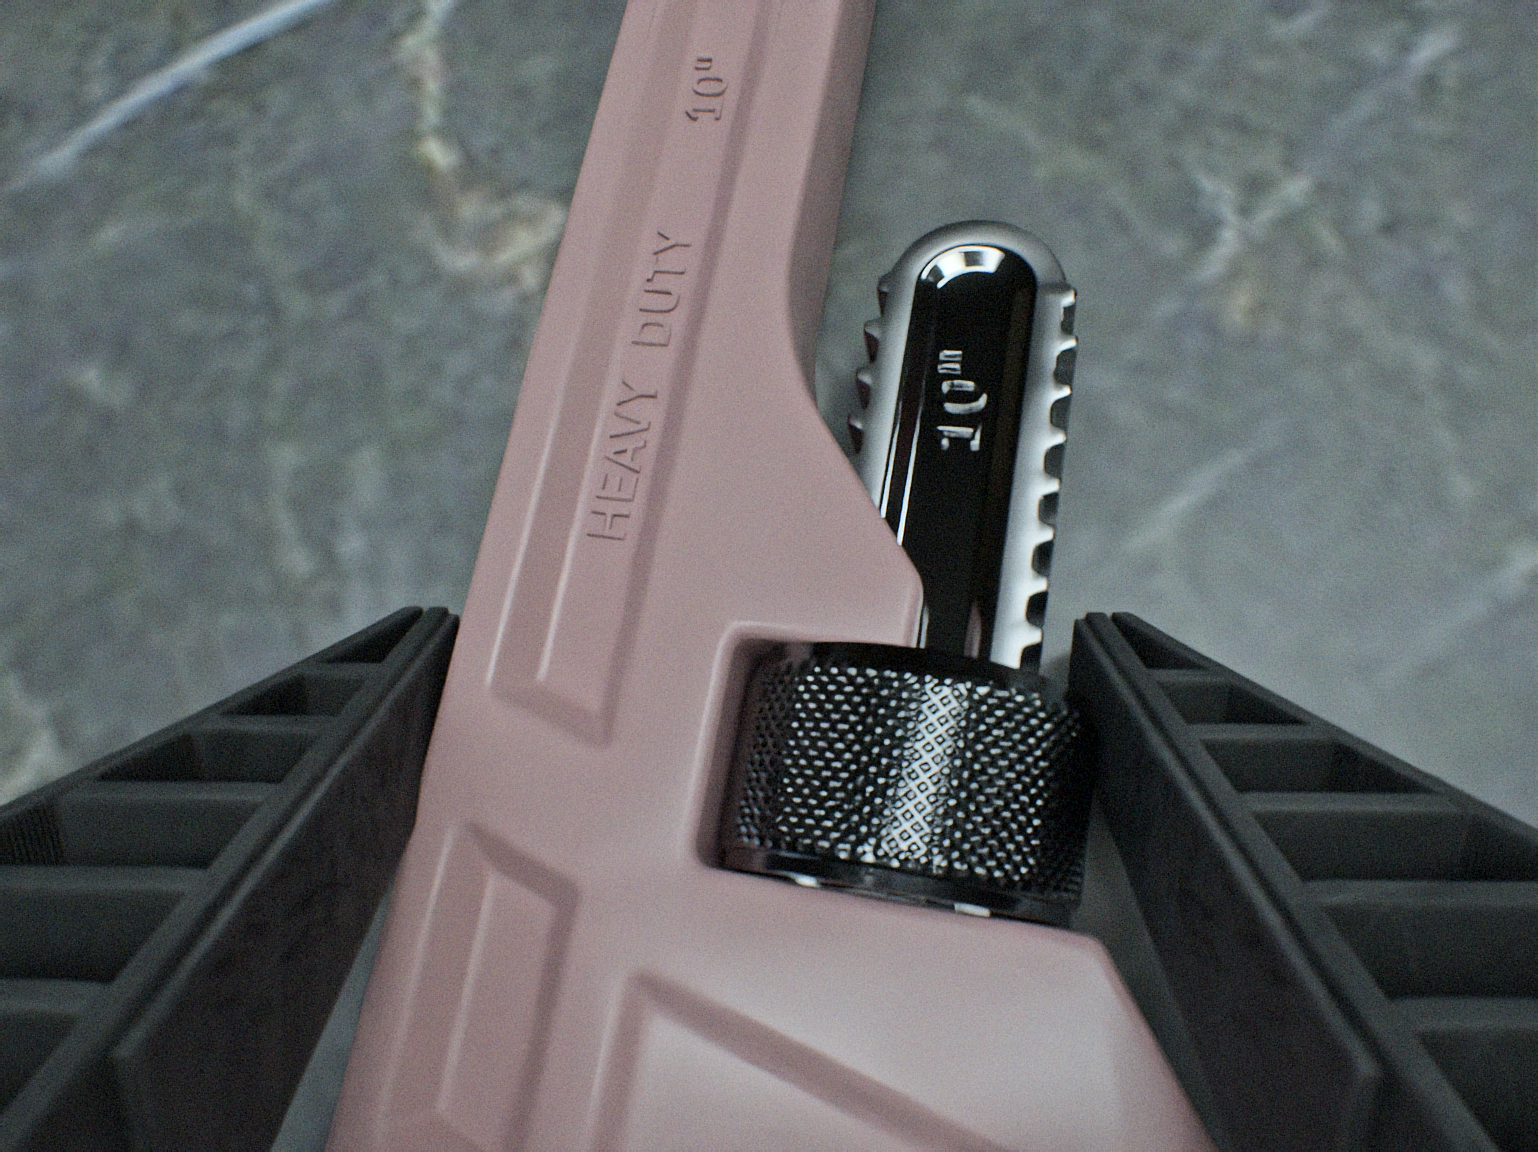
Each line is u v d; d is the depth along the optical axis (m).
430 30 0.147
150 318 0.138
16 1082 0.060
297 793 0.078
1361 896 0.067
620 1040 0.091
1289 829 0.077
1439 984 0.069
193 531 0.129
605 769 0.098
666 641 0.100
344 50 0.147
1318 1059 0.060
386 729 0.092
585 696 0.104
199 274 0.139
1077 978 0.087
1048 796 0.091
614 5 0.146
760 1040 0.090
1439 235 0.130
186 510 0.130
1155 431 0.126
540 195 0.139
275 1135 0.072
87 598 0.128
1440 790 0.078
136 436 0.133
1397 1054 0.055
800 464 0.103
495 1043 0.096
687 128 0.121
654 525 0.104
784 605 0.099
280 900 0.073
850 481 0.102
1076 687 0.110
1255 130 0.135
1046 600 0.102
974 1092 0.086
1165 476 0.124
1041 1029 0.086
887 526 0.100
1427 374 0.126
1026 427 0.104
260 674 0.124
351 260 0.138
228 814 0.078
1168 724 0.088
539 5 0.147
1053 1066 0.085
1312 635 0.118
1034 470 0.103
